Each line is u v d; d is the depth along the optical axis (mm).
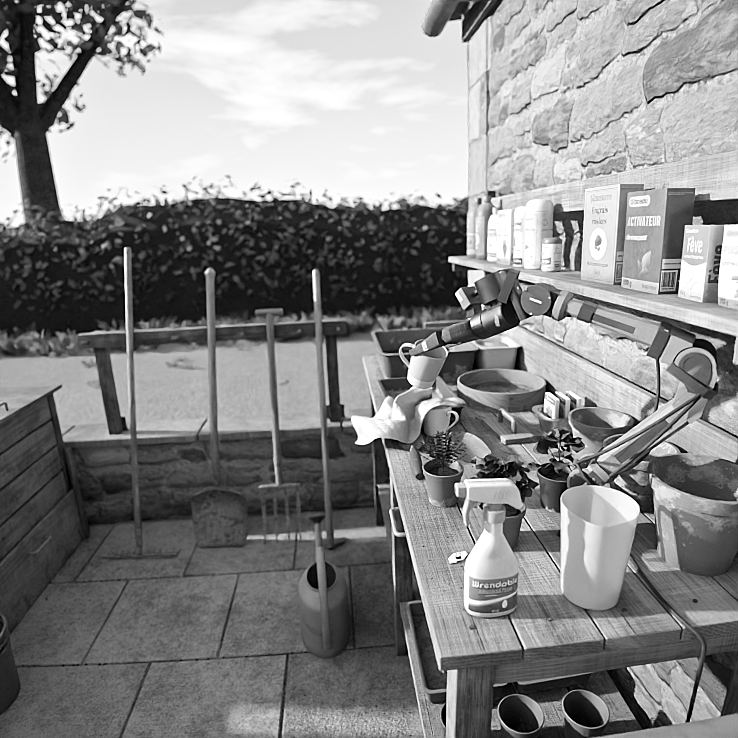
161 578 2231
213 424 2386
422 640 1532
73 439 2548
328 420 2690
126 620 1968
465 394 1695
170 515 2695
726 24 883
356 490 2732
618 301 946
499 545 741
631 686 1334
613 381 1309
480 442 1341
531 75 1823
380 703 1581
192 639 1868
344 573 2225
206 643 1848
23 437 2147
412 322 7396
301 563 2305
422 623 1601
